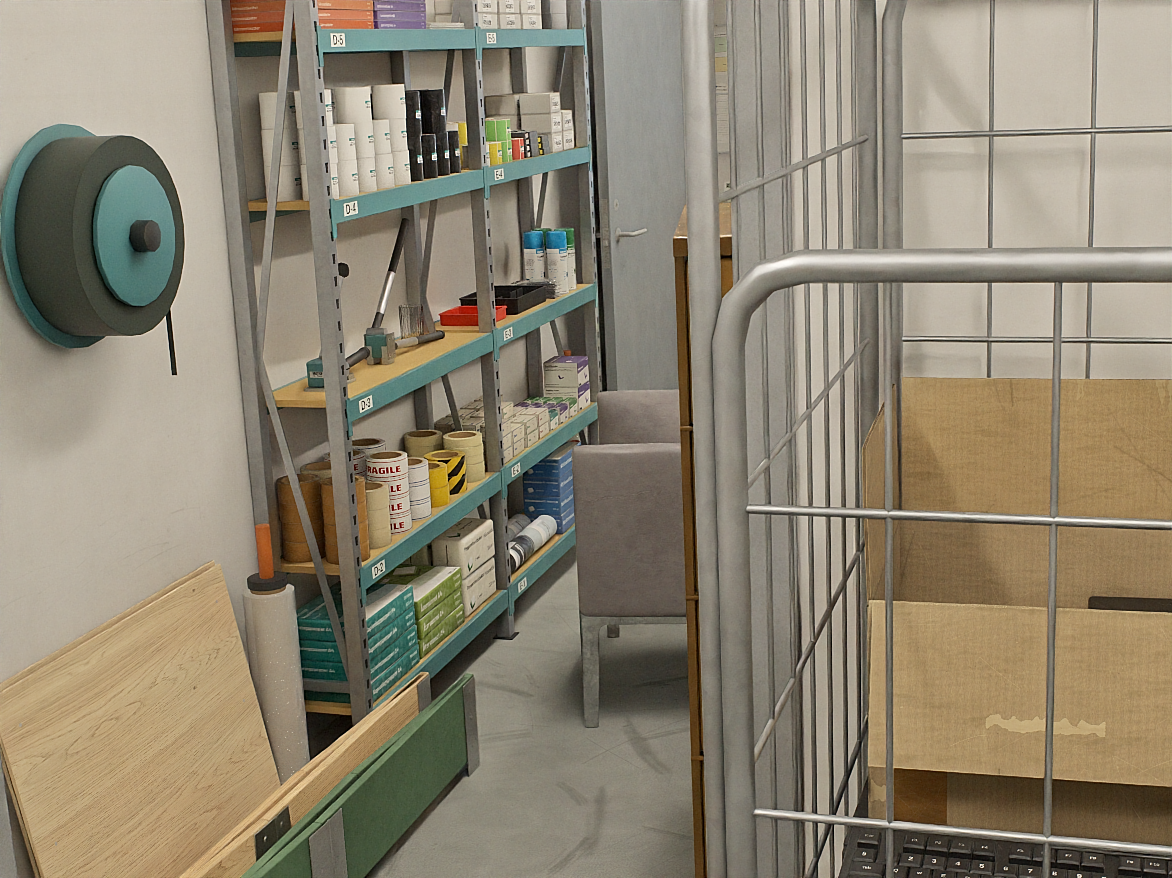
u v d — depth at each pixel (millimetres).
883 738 1483
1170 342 1743
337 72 4222
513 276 5496
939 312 1852
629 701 4314
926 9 1782
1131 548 1718
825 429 1584
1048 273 1006
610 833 3587
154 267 3130
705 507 1126
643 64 5987
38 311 3013
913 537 1776
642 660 4601
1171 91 1728
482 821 3671
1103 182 1769
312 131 3594
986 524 1752
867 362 1835
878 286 1866
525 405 5344
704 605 1144
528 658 4657
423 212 4770
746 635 1124
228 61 3624
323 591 3874
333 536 3887
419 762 3624
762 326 1288
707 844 1190
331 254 3659
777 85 1836
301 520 3847
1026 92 1771
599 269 6407
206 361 3650
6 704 2931
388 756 3472
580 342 6203
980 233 1819
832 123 1840
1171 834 1473
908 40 1795
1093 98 1710
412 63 4667
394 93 4027
